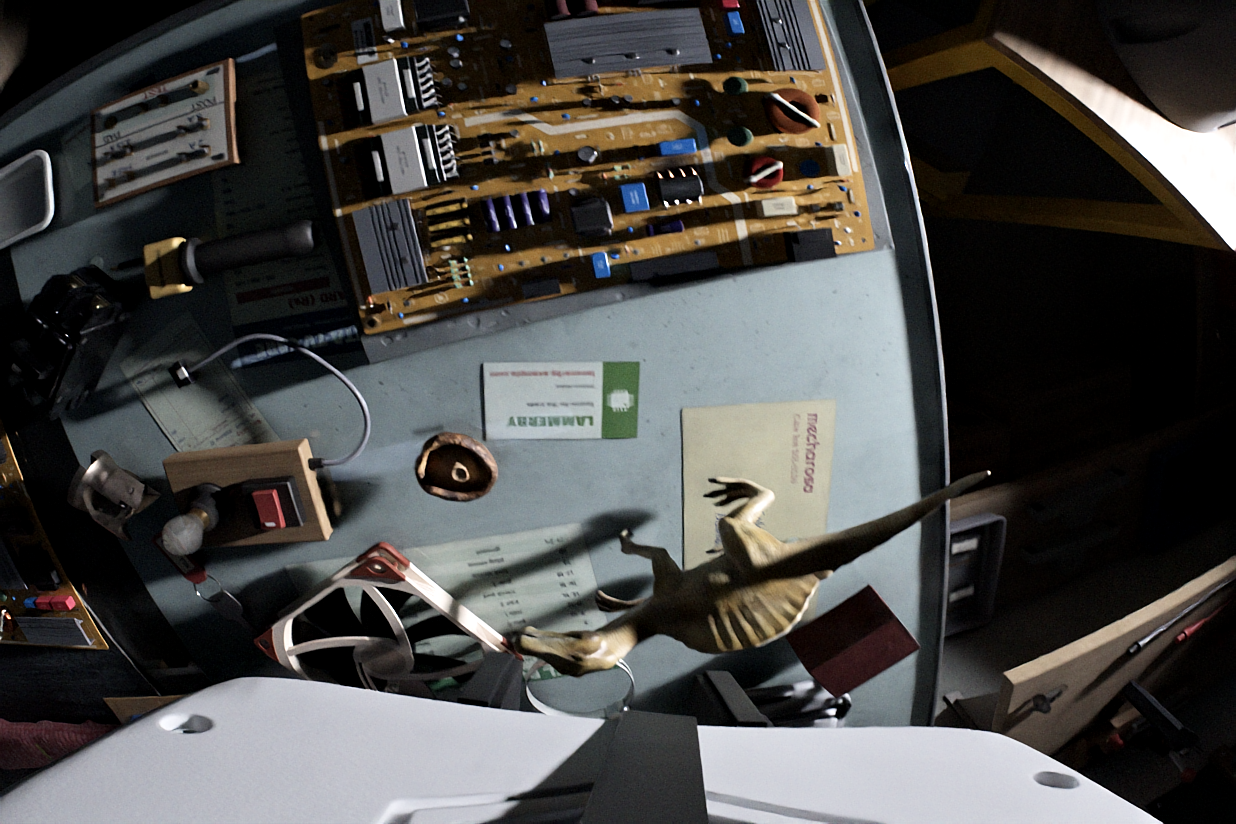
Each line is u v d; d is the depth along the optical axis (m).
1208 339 1.028
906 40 0.825
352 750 0.051
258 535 0.396
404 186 0.334
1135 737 0.548
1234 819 0.373
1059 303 1.282
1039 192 1.184
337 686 0.069
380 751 0.052
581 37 0.316
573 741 0.062
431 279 0.366
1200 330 1.024
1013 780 0.051
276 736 0.050
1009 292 1.260
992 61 0.428
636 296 0.387
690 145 0.344
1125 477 0.827
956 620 0.895
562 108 0.339
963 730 0.069
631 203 0.354
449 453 0.400
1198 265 0.971
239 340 0.367
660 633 0.366
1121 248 1.249
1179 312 1.330
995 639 0.858
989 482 1.124
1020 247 1.226
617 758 0.053
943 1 1.011
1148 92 0.399
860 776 0.055
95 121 0.290
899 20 0.811
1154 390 1.402
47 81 0.832
